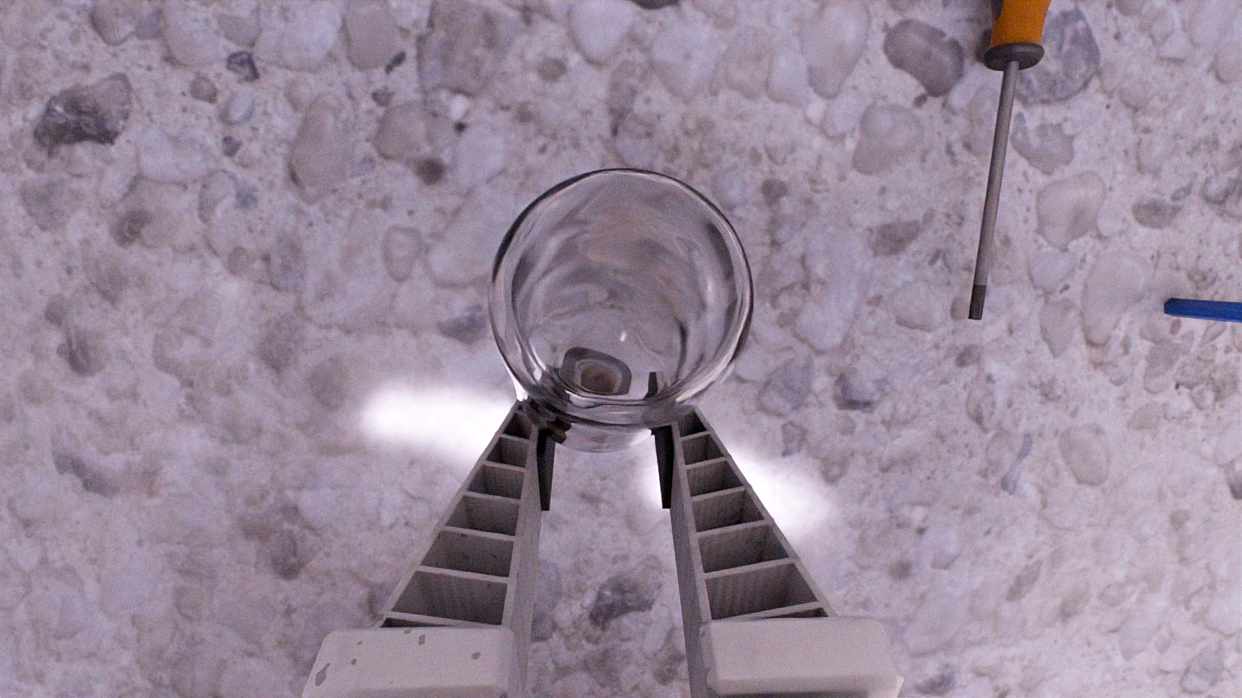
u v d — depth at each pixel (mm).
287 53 232
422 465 258
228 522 255
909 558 283
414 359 252
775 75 248
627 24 241
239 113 233
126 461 248
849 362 268
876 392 271
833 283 262
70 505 248
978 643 293
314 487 256
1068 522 288
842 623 101
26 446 244
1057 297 271
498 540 120
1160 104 263
